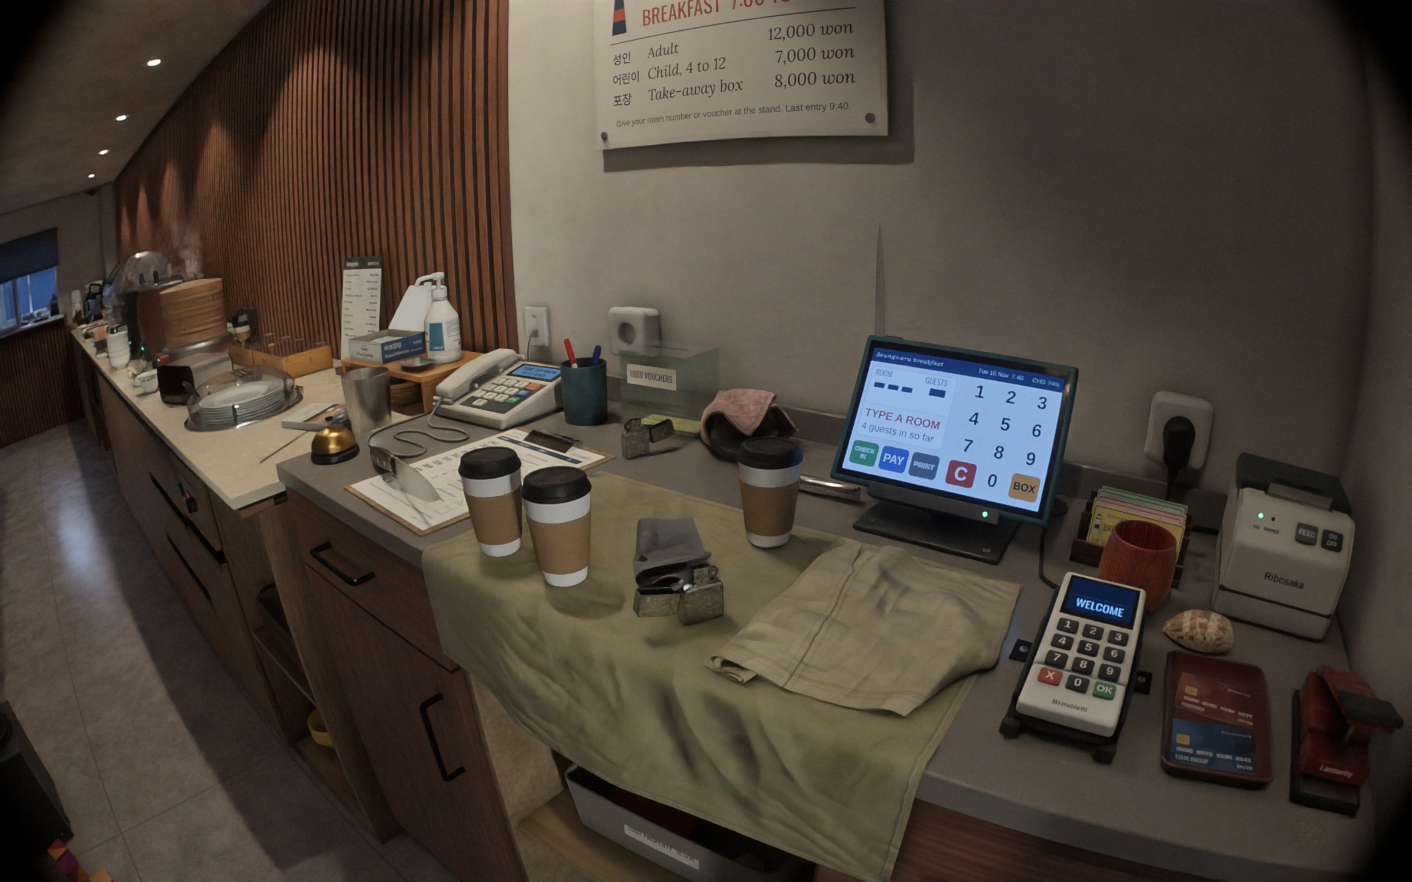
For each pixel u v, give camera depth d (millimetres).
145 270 2515
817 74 872
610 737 583
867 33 810
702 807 560
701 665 558
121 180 4232
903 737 466
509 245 1342
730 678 537
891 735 468
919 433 767
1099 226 736
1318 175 531
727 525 801
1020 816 396
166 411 1500
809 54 868
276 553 1060
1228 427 698
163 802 1265
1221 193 624
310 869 1201
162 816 1219
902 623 601
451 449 1044
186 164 2699
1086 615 498
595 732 593
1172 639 536
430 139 1427
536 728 644
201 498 1266
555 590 670
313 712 1510
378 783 1293
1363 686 331
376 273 1622
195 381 1520
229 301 2544
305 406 1466
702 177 1050
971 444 733
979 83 765
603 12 1036
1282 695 428
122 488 2963
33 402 4359
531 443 1058
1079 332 792
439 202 1450
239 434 1287
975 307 867
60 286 4440
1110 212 722
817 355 1028
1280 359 632
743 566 713
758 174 993
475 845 1021
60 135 2351
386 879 1221
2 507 2892
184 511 1485
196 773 1399
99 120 2440
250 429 1317
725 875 796
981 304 861
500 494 700
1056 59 694
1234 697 438
